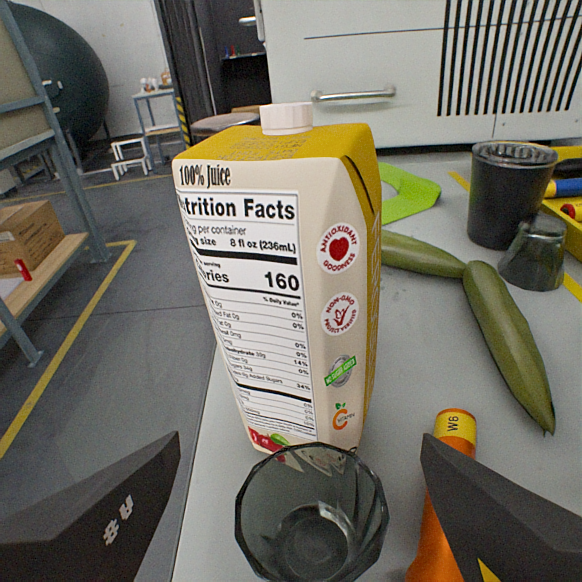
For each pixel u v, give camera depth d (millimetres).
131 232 2505
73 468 1095
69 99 3520
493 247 407
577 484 199
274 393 183
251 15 4242
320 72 609
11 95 1491
